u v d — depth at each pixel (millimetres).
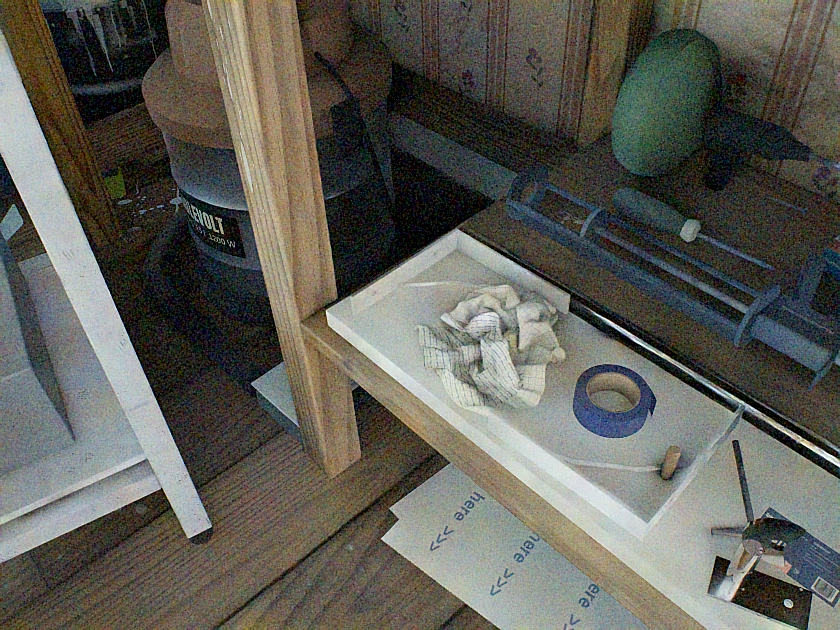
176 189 1200
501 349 530
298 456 809
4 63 386
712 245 675
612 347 561
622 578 445
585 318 598
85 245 474
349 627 669
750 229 690
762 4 706
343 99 779
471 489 764
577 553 459
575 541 464
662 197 732
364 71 808
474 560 706
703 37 681
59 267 473
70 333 744
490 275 626
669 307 617
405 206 1144
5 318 615
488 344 535
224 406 864
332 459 765
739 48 746
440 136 1169
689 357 551
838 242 633
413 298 608
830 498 459
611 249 675
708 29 761
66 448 638
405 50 1145
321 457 765
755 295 582
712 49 689
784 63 719
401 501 759
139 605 688
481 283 614
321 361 669
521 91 1007
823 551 432
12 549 599
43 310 771
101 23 1141
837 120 708
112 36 1163
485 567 701
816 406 535
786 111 743
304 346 642
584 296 603
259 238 589
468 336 573
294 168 532
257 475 792
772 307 551
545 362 527
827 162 626
